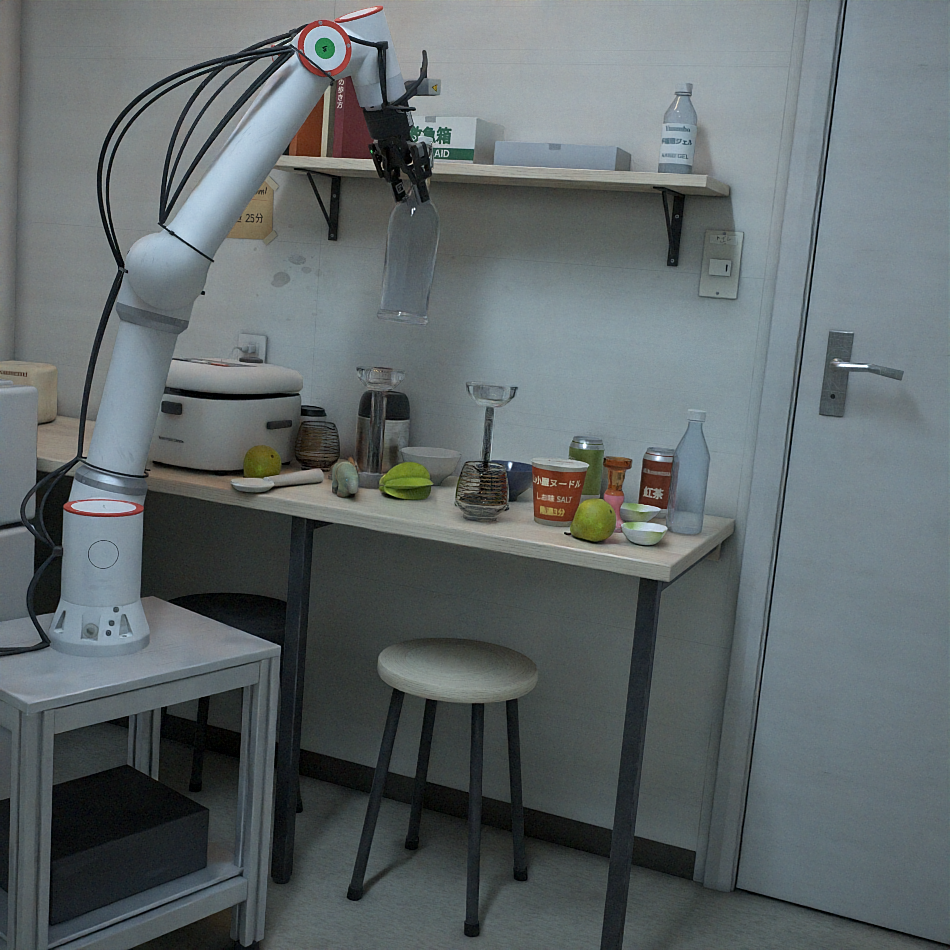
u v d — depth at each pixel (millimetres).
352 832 2475
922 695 2183
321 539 2640
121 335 1932
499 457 2453
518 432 2430
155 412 1967
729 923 2241
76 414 2867
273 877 2251
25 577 2303
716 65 2196
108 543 1810
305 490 2202
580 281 2344
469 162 2238
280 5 2530
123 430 1936
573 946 2119
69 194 2801
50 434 2591
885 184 2109
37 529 2955
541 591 2450
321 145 2370
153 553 2824
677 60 2223
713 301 2247
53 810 1915
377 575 2596
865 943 2211
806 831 2295
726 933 2205
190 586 2793
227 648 1909
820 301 2174
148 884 1896
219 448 2251
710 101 2208
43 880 1681
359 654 2636
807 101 2129
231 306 2662
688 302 2266
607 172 2113
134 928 1817
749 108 2182
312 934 2088
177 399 2253
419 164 1987
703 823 2372
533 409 2412
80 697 1676
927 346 2113
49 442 2489
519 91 2348
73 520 1808
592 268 2331
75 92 2761
